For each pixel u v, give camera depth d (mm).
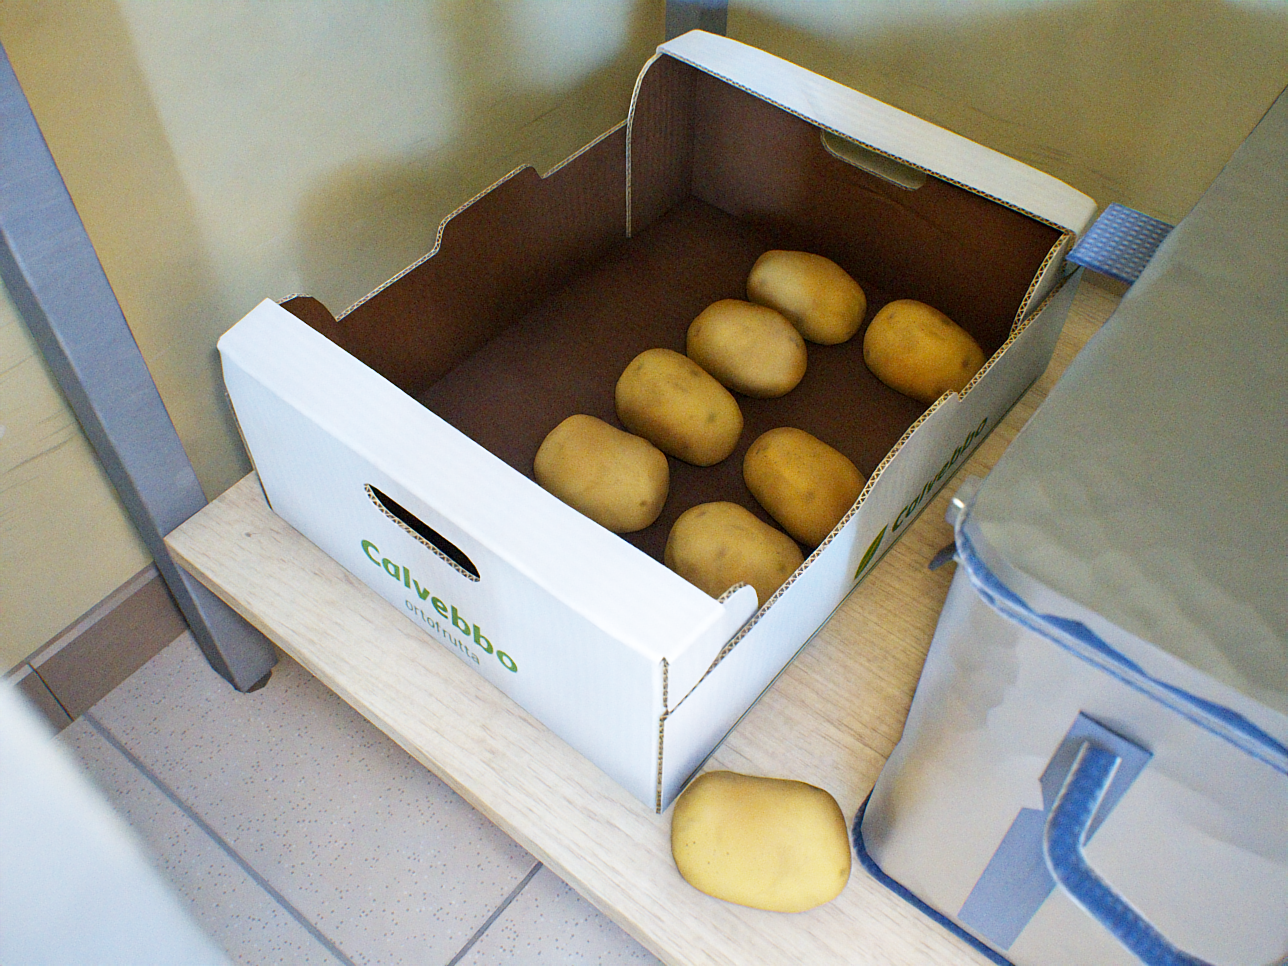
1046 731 400
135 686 847
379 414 558
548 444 677
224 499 701
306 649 636
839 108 722
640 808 580
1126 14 740
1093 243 470
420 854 770
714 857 523
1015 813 445
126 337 592
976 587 381
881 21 855
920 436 598
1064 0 760
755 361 715
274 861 767
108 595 807
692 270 831
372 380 571
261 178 733
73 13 587
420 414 559
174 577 728
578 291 815
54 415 698
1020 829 448
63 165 623
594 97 968
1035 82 807
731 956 535
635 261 836
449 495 526
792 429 675
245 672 815
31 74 585
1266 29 693
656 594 492
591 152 767
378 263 858
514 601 532
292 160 746
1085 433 393
